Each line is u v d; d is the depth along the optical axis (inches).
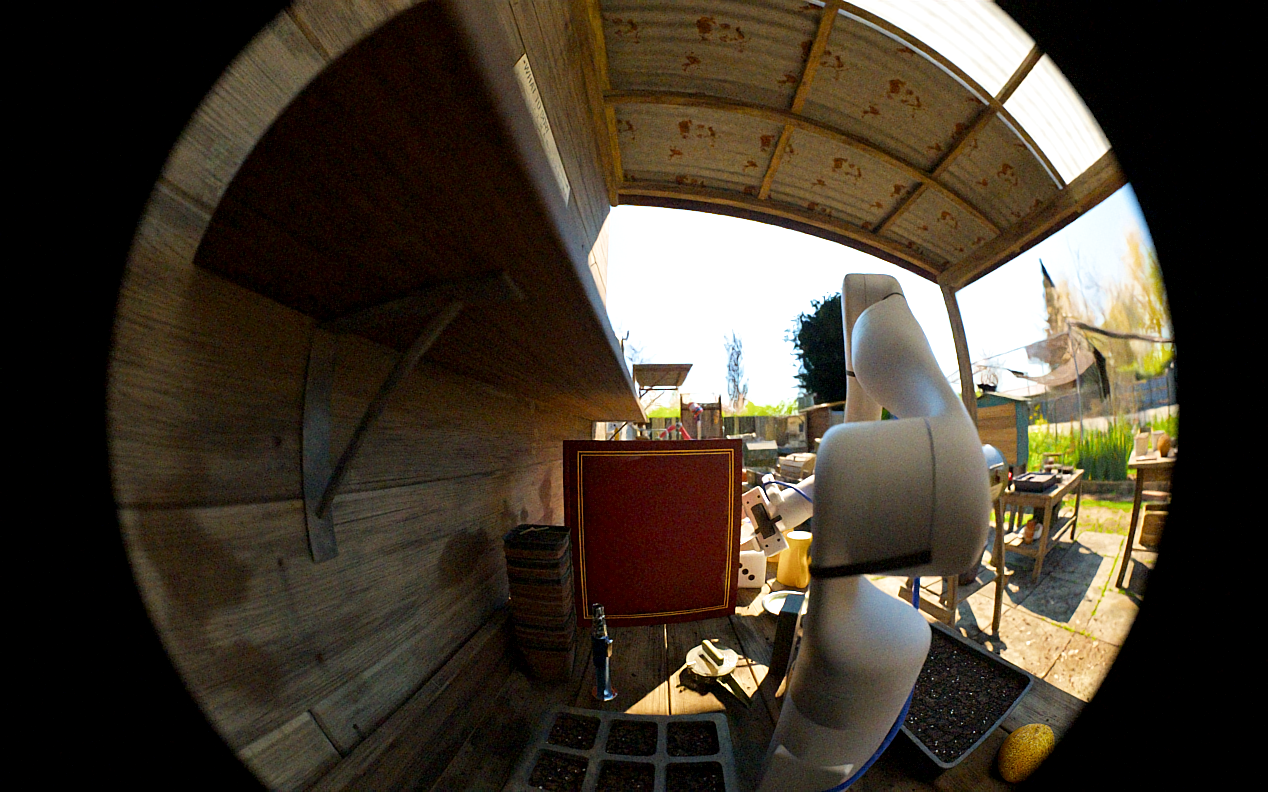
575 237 4.64
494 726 7.29
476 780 4.04
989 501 2.91
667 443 18.92
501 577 14.92
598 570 17.57
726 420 394.77
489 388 15.32
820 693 4.15
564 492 17.94
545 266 4.60
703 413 232.03
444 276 4.45
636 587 17.67
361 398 6.83
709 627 16.96
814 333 763.21
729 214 61.45
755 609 18.60
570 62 20.20
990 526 65.48
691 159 51.07
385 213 2.56
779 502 19.74
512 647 12.18
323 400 5.22
